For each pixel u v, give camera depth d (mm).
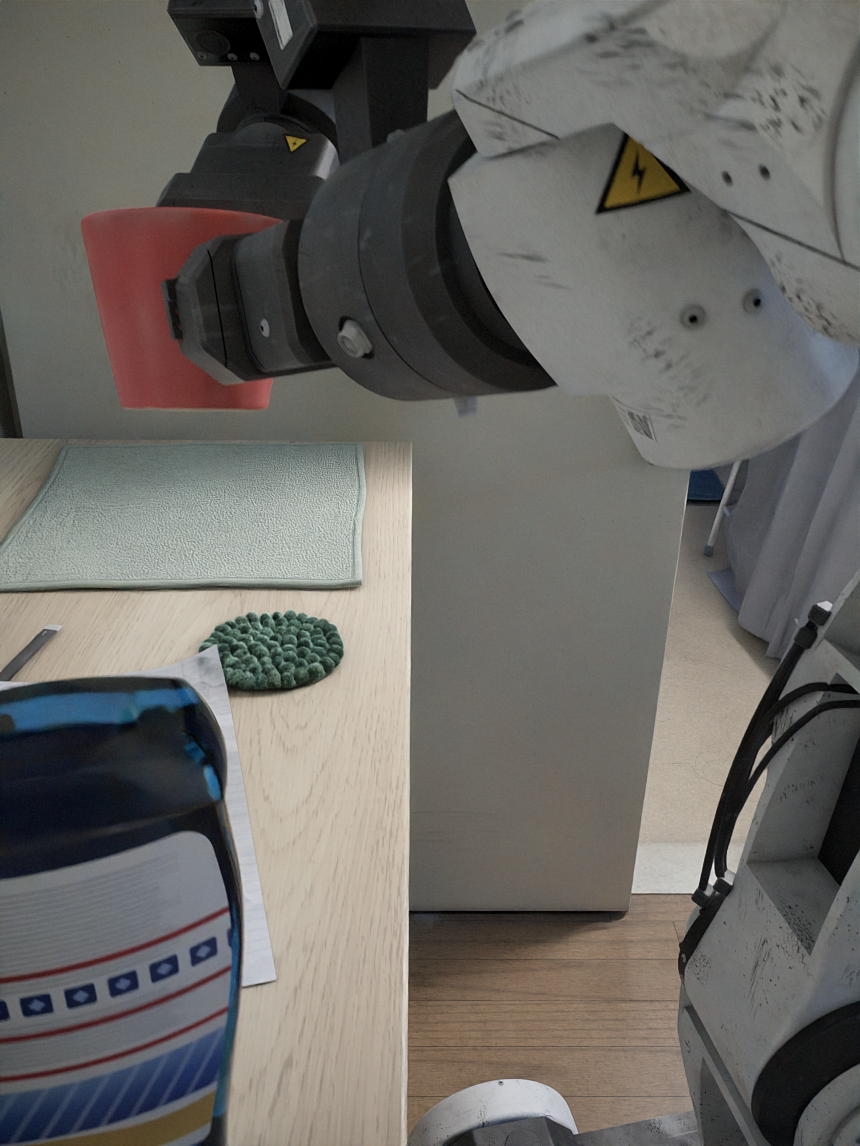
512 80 223
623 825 1547
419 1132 1141
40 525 950
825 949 626
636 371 268
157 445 1137
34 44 1062
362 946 522
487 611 1376
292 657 744
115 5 1046
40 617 810
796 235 183
